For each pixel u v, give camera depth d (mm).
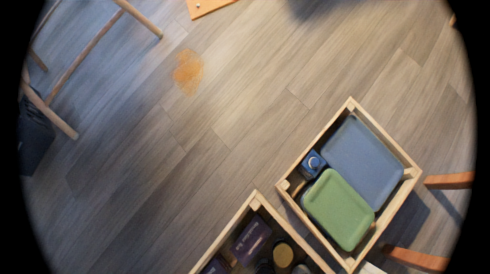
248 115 803
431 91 737
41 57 1062
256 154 762
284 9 905
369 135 631
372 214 533
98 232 759
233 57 874
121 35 991
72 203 803
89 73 960
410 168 574
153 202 764
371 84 774
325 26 860
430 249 605
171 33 948
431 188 634
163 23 971
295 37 863
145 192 777
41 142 833
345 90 780
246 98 821
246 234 616
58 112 931
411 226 636
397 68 777
